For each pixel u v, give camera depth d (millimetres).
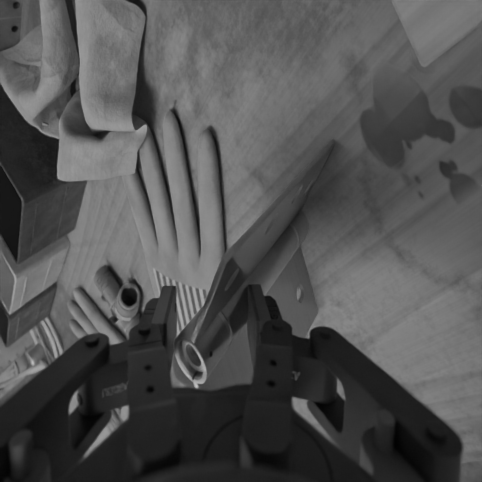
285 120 220
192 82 256
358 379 108
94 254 437
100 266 438
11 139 341
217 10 225
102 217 396
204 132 251
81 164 280
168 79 269
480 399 201
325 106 202
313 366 128
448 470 83
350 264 225
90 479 77
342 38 185
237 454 82
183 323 337
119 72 265
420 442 87
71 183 366
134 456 72
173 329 163
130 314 385
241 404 99
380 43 175
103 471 79
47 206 358
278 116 222
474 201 172
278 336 130
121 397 124
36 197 333
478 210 172
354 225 215
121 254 396
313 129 211
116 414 558
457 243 183
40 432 94
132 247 377
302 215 231
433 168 178
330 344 126
